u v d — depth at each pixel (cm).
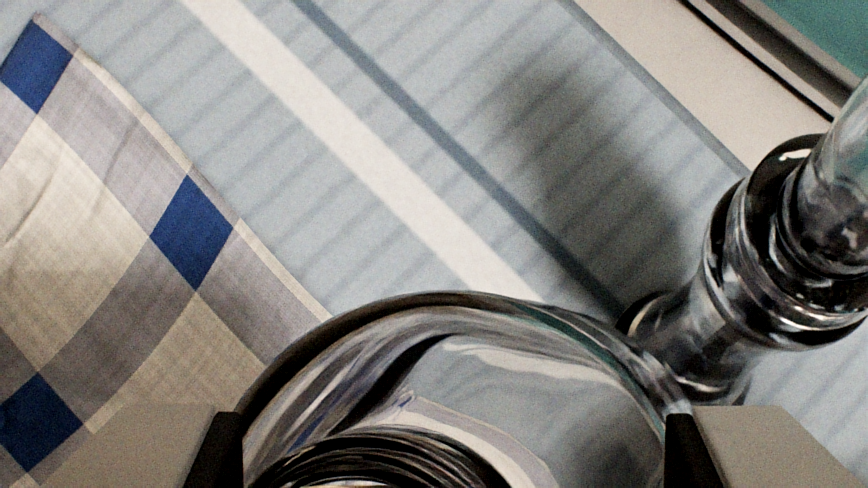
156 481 11.2
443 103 38.8
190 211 37.1
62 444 35.4
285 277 37.0
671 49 42.1
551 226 38.3
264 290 36.9
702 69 42.0
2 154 36.8
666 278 38.4
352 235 37.6
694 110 41.7
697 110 41.7
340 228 37.7
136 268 36.6
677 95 41.7
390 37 39.1
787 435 12.2
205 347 36.4
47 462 35.2
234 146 37.9
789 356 38.2
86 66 37.8
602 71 39.6
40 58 37.6
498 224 38.2
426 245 37.8
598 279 38.1
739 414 12.7
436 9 39.5
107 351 36.1
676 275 38.4
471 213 38.2
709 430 12.3
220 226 37.1
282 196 37.7
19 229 36.5
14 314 36.0
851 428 37.9
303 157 38.0
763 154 41.6
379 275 37.5
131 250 36.7
